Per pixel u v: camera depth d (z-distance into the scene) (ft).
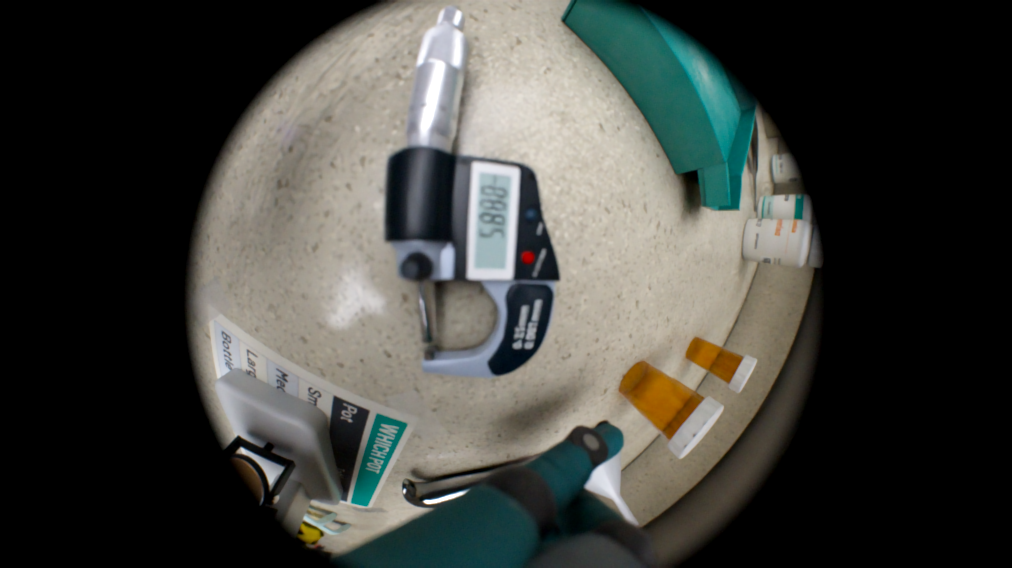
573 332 0.311
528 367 0.309
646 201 0.276
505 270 0.186
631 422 0.525
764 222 0.362
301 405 0.206
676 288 0.369
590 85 0.190
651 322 0.372
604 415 0.441
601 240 0.274
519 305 0.210
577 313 0.302
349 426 0.255
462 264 0.172
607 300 0.312
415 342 0.247
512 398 0.323
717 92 0.173
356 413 0.252
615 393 0.417
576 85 0.187
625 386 0.386
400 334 0.238
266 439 0.166
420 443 0.308
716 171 0.195
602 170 0.240
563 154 0.220
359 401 0.247
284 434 0.175
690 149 0.208
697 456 0.516
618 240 0.282
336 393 0.232
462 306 0.249
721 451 0.440
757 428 0.378
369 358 0.235
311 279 0.183
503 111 0.184
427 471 0.344
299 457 0.194
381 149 0.165
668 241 0.318
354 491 0.319
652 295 0.346
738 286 0.546
